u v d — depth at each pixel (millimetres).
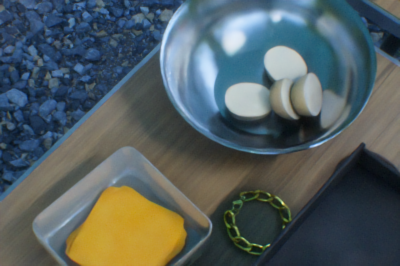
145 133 917
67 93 1800
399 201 750
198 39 934
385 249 730
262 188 889
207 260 854
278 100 884
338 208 747
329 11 922
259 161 903
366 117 926
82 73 1823
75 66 1826
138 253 840
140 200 869
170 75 882
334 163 902
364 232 737
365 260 726
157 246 845
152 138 915
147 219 858
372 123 923
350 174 761
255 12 950
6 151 1737
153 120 924
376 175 759
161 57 878
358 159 761
